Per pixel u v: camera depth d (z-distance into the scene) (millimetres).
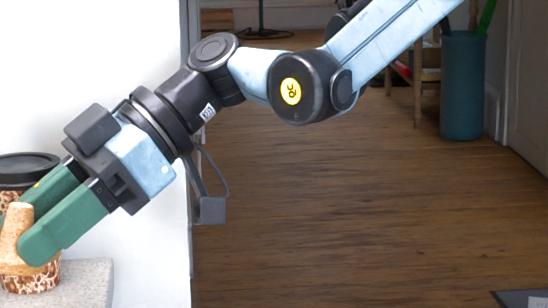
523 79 4656
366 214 4018
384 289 3335
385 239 3759
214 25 7715
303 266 3536
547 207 4061
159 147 883
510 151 4808
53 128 1055
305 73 830
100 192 863
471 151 4819
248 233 3843
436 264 3527
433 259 3577
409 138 5051
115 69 1046
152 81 1053
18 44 1031
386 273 3460
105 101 1054
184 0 4164
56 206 863
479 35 4900
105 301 985
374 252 3641
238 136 5137
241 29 8070
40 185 905
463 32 5046
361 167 4607
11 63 1035
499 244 3694
